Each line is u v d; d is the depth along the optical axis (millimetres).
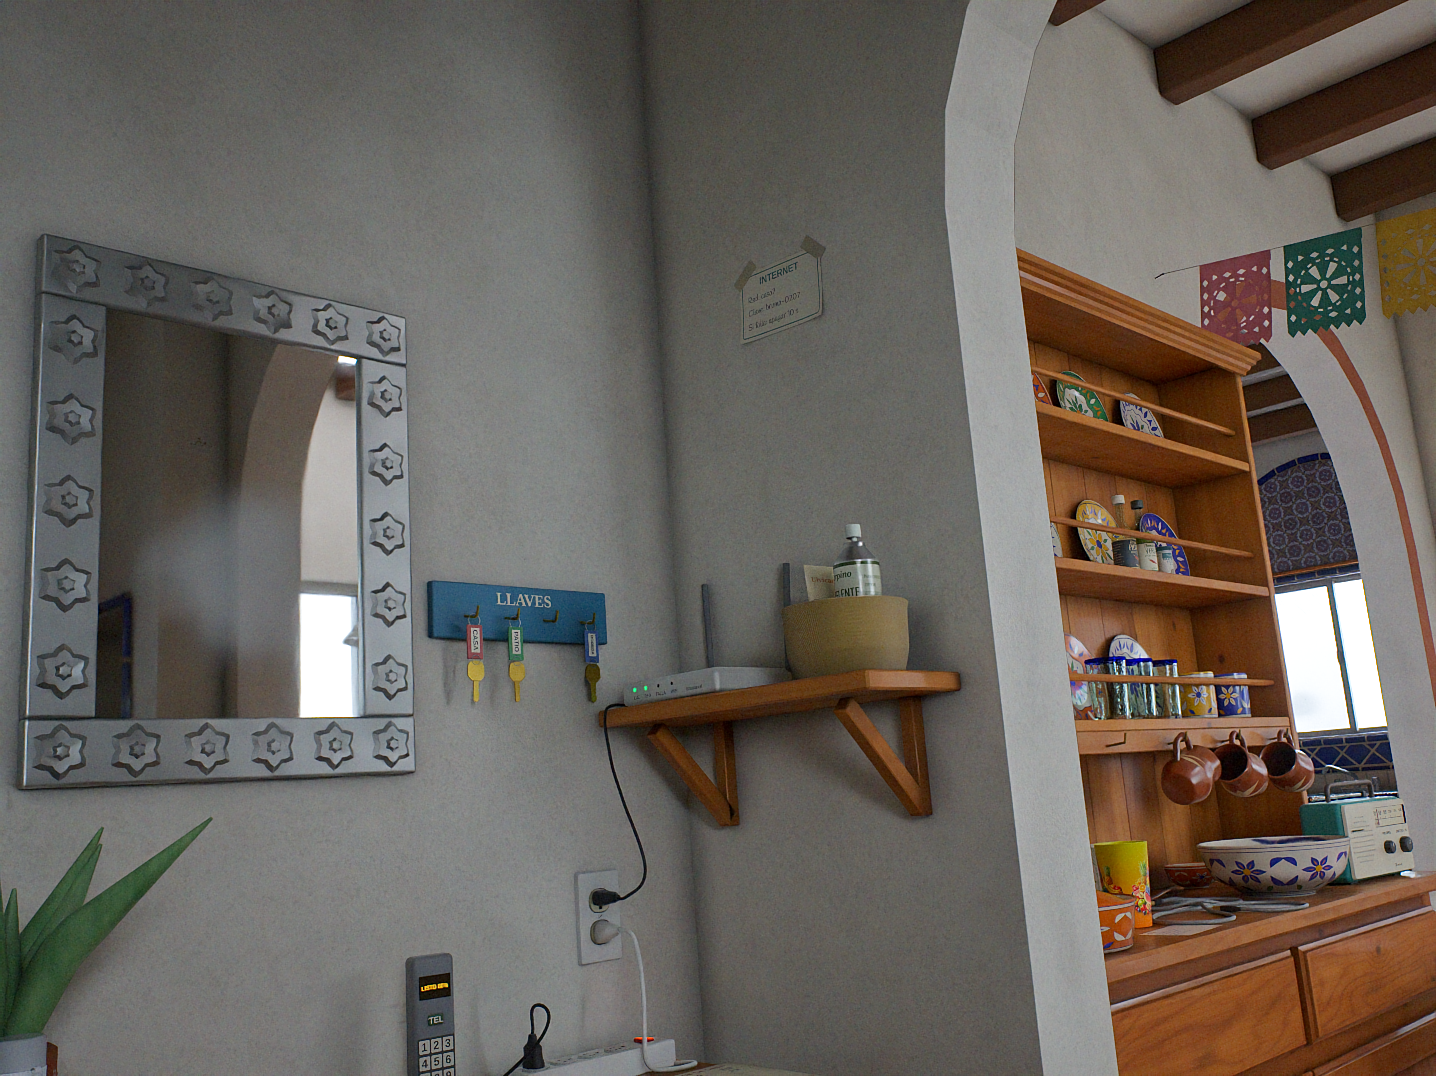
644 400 1900
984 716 1471
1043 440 2481
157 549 1350
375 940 1446
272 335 1481
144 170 1434
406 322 1636
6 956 1027
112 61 1433
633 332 1912
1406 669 4078
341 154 1617
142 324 1386
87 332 1332
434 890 1509
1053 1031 1404
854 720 1444
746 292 1817
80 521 1295
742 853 1723
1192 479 2907
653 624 1827
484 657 1620
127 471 1345
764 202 1808
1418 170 4100
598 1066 1511
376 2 1701
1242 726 2598
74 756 1245
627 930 1615
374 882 1459
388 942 1457
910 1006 1507
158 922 1291
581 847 1666
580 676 1719
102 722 1272
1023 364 1635
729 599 1785
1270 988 1974
